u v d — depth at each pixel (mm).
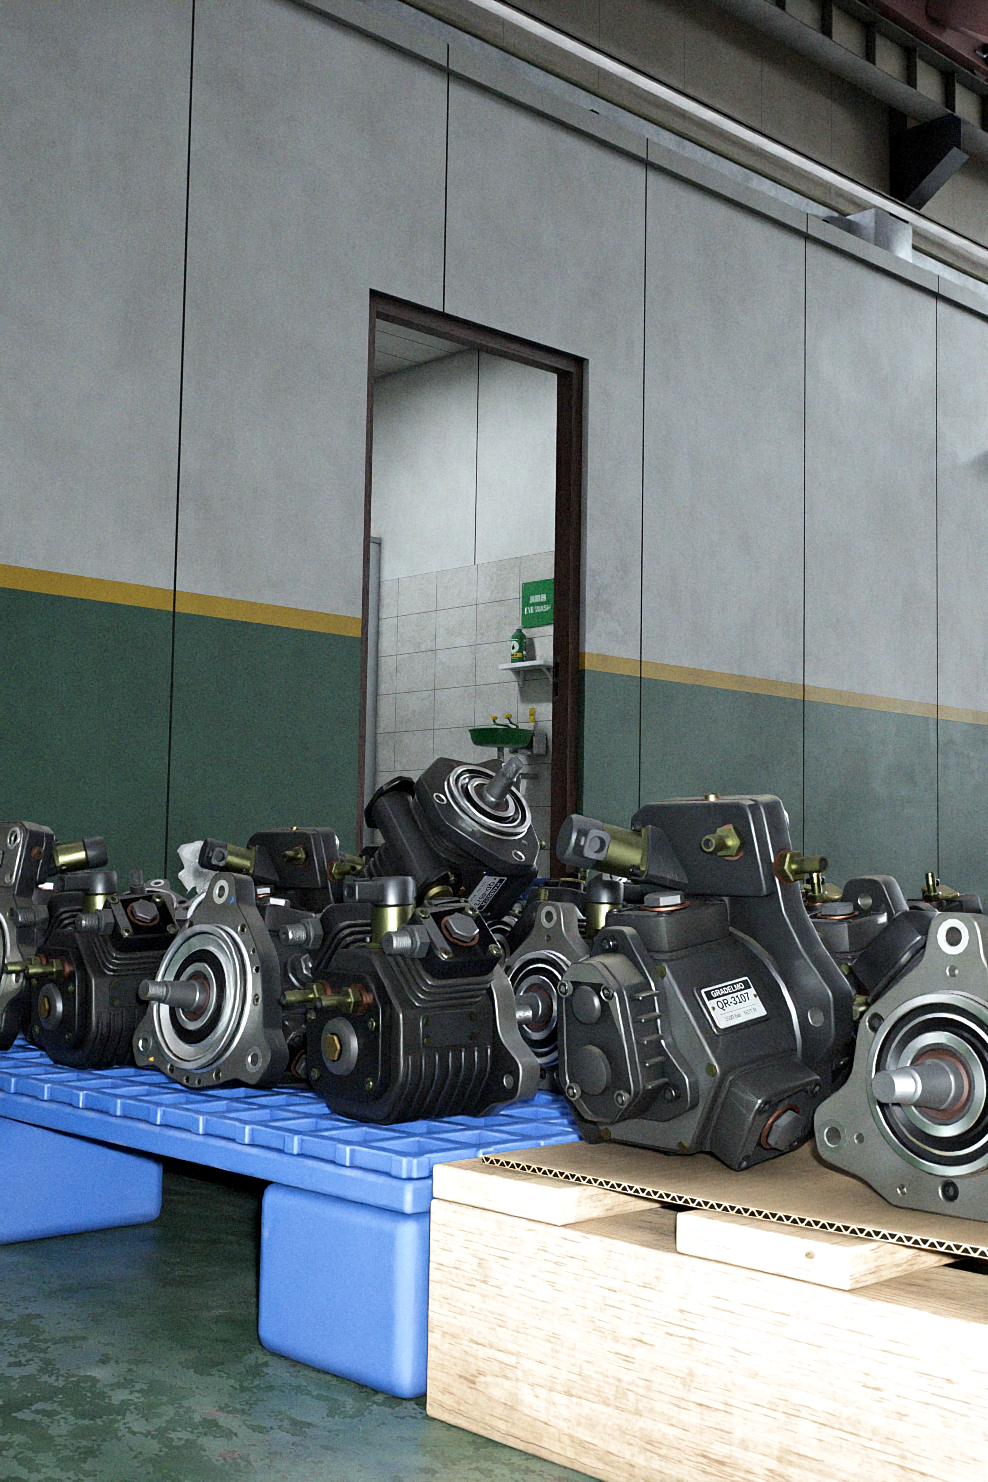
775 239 6740
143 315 4682
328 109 5176
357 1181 936
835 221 7563
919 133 15161
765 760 6536
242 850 1484
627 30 12791
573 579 5877
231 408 4873
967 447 7682
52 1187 1285
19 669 4372
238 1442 839
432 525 8543
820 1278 717
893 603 7204
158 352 4710
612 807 5917
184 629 4726
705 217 6436
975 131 15140
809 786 6726
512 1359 840
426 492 8595
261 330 4960
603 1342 798
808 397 6846
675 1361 766
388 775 8658
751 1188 811
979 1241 691
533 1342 831
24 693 4378
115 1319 1063
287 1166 983
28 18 4481
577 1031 865
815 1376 711
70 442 4506
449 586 8416
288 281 5038
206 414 4812
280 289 5016
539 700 7898
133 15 4707
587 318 5947
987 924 756
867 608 7067
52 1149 1286
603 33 12598
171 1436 847
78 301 4543
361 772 5180
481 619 8228
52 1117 1180
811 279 6898
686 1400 760
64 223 4525
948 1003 748
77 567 4502
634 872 903
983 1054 737
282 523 4980
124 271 4647
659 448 6185
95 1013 1262
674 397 6258
